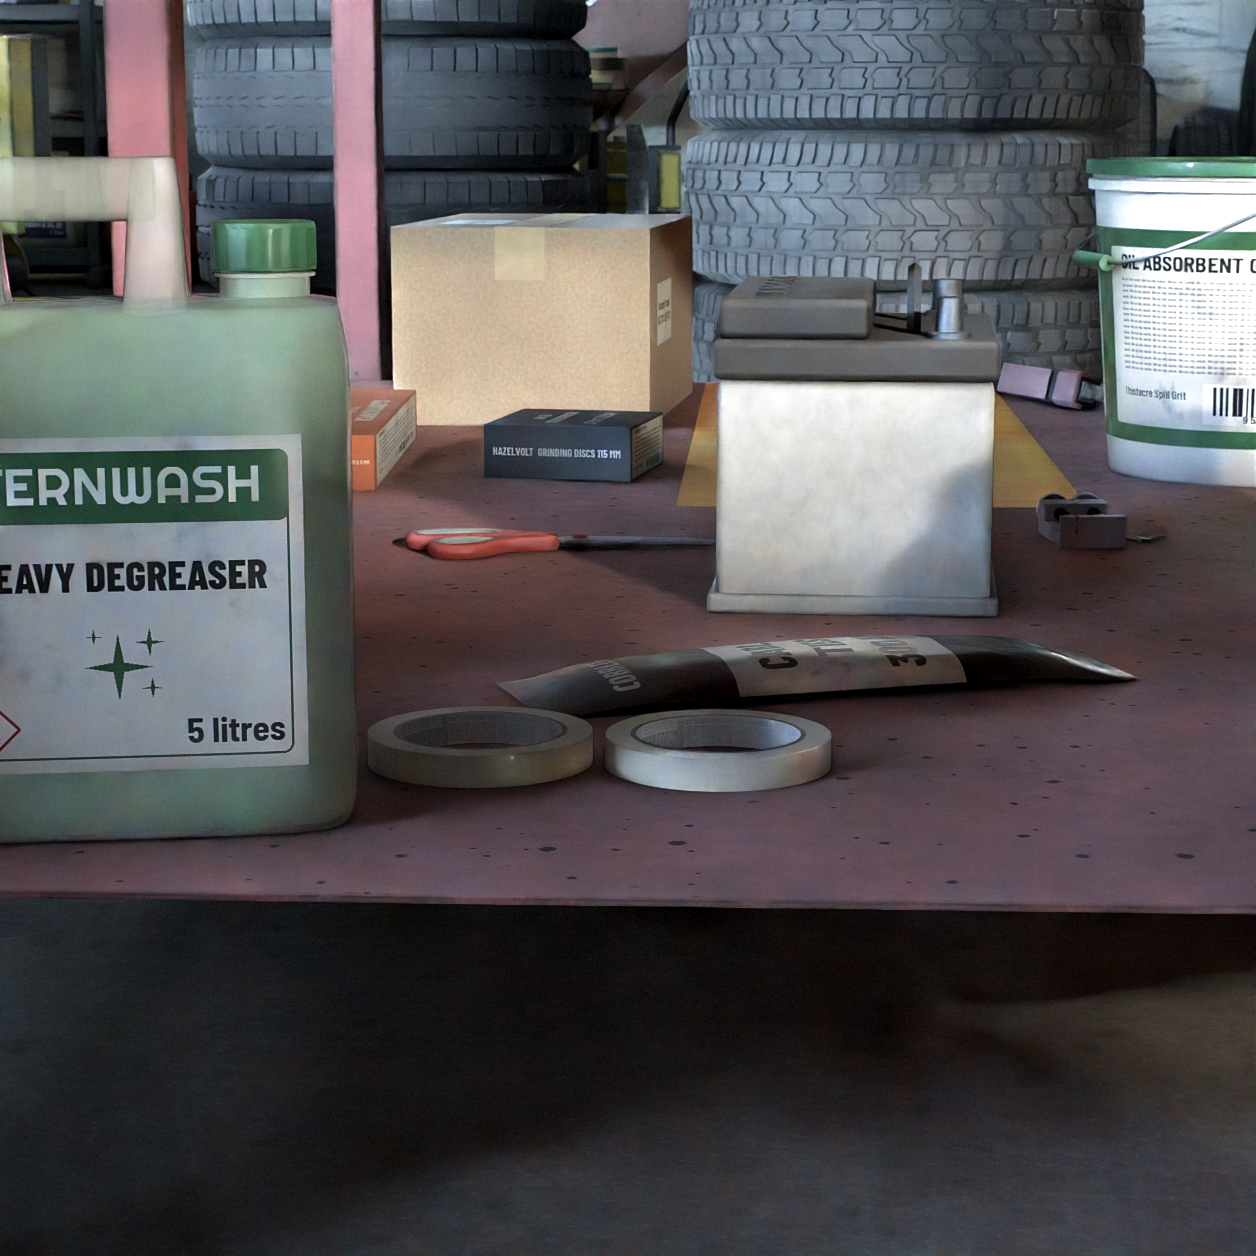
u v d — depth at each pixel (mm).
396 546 1922
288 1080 1442
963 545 1646
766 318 1636
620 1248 1229
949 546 1647
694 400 2890
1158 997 1576
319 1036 1510
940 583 1652
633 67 7280
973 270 4065
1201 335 2204
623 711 1394
